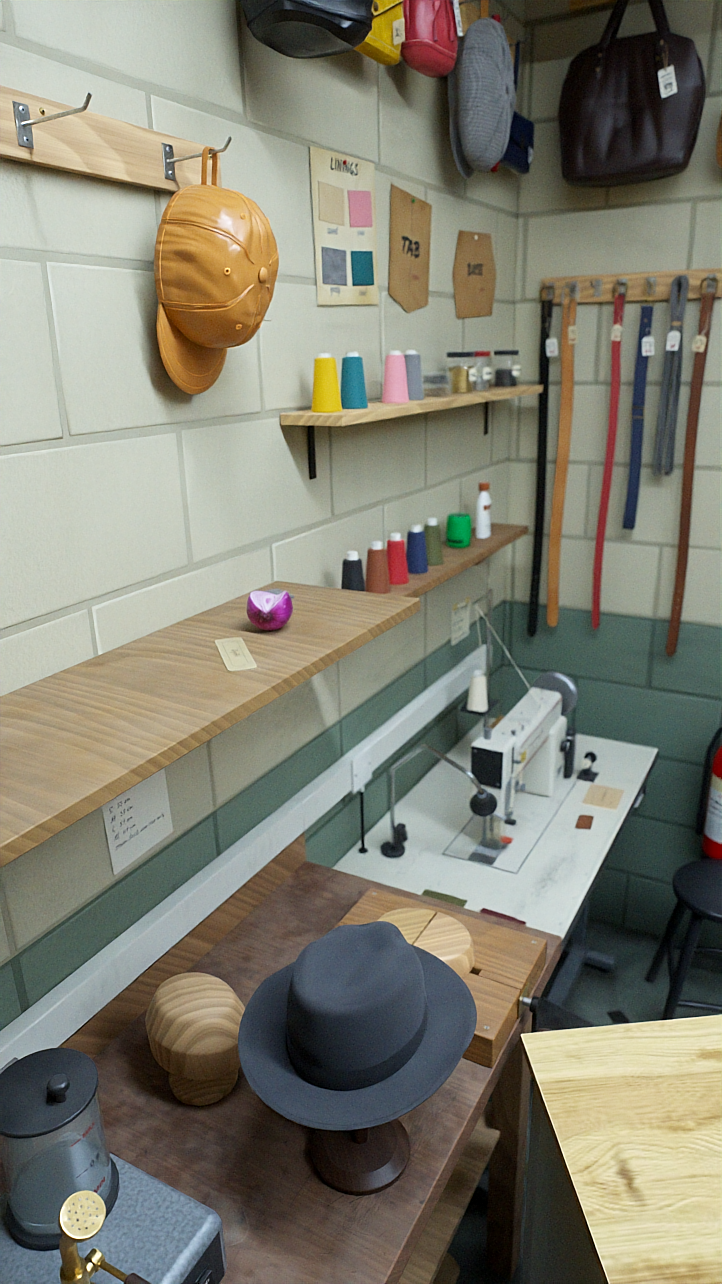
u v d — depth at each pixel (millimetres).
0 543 1061
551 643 2750
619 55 2039
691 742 2632
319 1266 1016
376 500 1911
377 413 1584
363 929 1112
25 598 1108
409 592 1807
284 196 1456
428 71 1661
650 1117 1178
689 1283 970
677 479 2409
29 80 1000
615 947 2866
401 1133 1168
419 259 1910
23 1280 895
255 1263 1021
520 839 2072
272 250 1181
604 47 2053
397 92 1727
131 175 1130
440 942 1412
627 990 2673
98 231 1121
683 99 1987
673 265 2242
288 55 1296
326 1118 960
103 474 1194
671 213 2206
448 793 2295
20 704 1064
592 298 2345
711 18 2040
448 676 2403
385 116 1700
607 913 2971
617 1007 2606
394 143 1746
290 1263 1020
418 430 2044
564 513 2595
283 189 1450
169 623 1363
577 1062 1272
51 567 1138
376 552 1768
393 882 1919
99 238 1125
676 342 2236
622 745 2544
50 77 1024
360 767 1949
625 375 2385
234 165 1333
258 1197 1100
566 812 2188
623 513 2510
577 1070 1258
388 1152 1135
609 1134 1154
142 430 1249
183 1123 1209
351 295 1683
